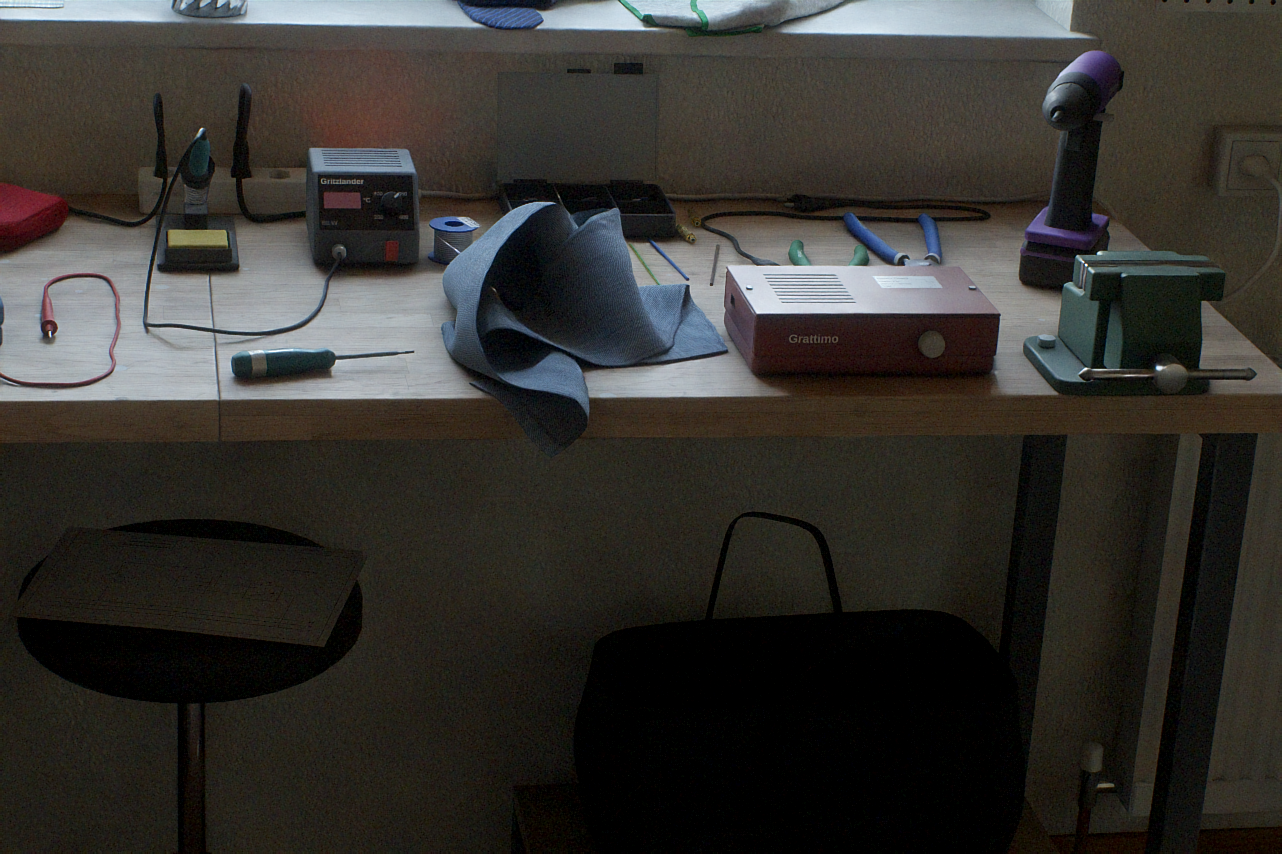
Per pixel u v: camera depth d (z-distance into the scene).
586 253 2.609
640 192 3.026
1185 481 3.224
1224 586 2.691
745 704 3.198
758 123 3.079
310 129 2.996
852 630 2.870
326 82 2.980
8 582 3.125
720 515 3.245
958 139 3.126
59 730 3.202
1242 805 3.395
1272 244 3.239
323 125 2.997
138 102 2.954
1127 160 3.170
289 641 2.571
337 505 3.159
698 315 2.694
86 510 3.110
